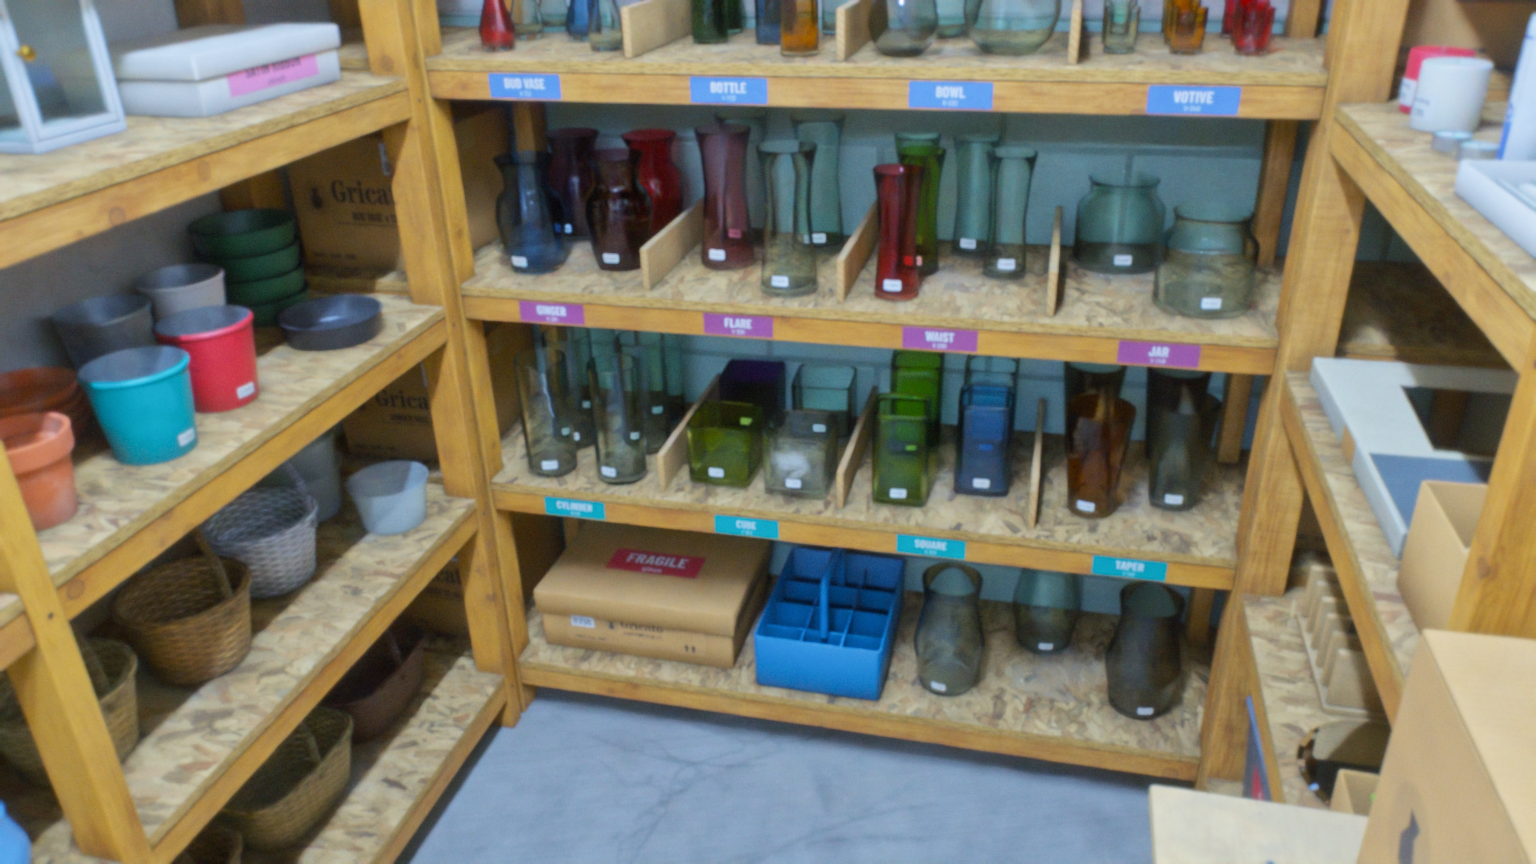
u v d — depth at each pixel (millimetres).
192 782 1448
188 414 1433
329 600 1810
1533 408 798
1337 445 1425
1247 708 1903
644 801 2150
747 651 2333
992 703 2172
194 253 1821
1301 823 917
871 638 2220
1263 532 1757
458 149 2051
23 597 1165
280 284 1841
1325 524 1344
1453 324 1707
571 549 2441
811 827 2083
